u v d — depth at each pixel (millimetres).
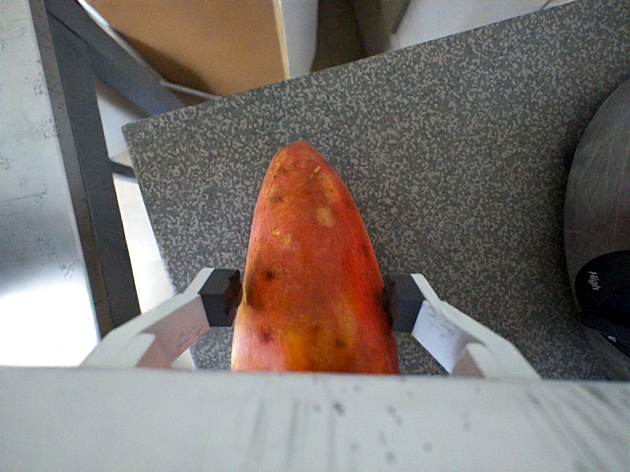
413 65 155
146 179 154
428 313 75
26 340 188
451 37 155
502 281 162
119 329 62
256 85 839
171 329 70
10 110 181
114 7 635
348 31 1038
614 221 119
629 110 122
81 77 217
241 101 153
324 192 102
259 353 84
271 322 84
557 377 165
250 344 87
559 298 163
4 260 185
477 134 157
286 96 154
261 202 109
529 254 161
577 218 137
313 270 86
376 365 79
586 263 132
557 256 162
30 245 185
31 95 181
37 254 186
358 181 157
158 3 578
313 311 80
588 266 131
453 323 68
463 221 159
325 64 1041
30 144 182
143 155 153
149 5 593
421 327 79
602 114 137
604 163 125
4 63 180
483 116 157
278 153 119
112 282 212
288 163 110
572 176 142
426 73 155
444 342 72
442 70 155
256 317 89
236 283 90
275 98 154
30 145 182
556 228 161
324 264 87
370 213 158
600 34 156
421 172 158
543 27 155
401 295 78
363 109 155
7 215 184
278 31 547
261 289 91
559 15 155
